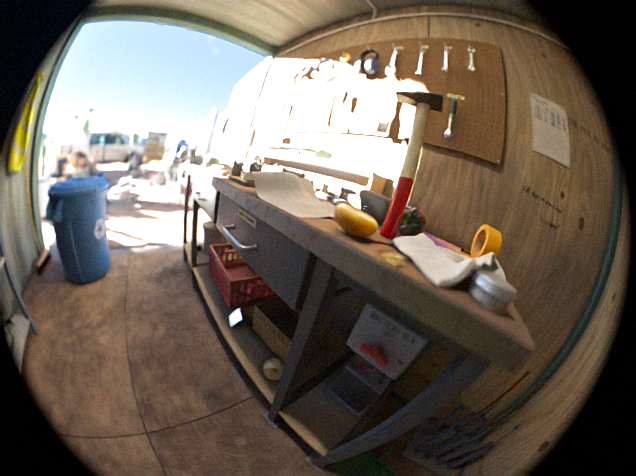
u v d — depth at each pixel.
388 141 0.788
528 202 0.379
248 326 0.882
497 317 0.131
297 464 0.386
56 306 0.376
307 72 1.009
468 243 0.580
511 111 0.349
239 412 0.568
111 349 0.502
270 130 1.424
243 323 0.891
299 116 1.173
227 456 0.348
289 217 0.328
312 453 0.444
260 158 1.048
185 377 0.623
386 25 0.620
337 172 1.013
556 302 0.263
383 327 0.245
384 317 0.244
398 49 0.617
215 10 0.667
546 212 0.319
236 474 0.280
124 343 0.587
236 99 2.284
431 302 0.171
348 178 0.966
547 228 0.319
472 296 0.170
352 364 0.586
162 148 3.744
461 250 0.495
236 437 0.446
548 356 0.228
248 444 0.432
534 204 0.359
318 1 0.648
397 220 0.337
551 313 0.274
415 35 0.534
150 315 0.853
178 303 1.054
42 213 0.732
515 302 0.419
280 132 1.335
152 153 3.595
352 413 0.537
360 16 0.711
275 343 0.750
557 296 0.263
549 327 0.267
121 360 0.494
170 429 0.349
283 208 0.355
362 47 0.758
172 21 0.583
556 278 0.278
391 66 0.631
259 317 0.809
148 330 0.753
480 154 0.492
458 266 0.200
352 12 0.709
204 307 1.121
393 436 0.209
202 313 1.065
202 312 1.073
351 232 0.277
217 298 1.000
